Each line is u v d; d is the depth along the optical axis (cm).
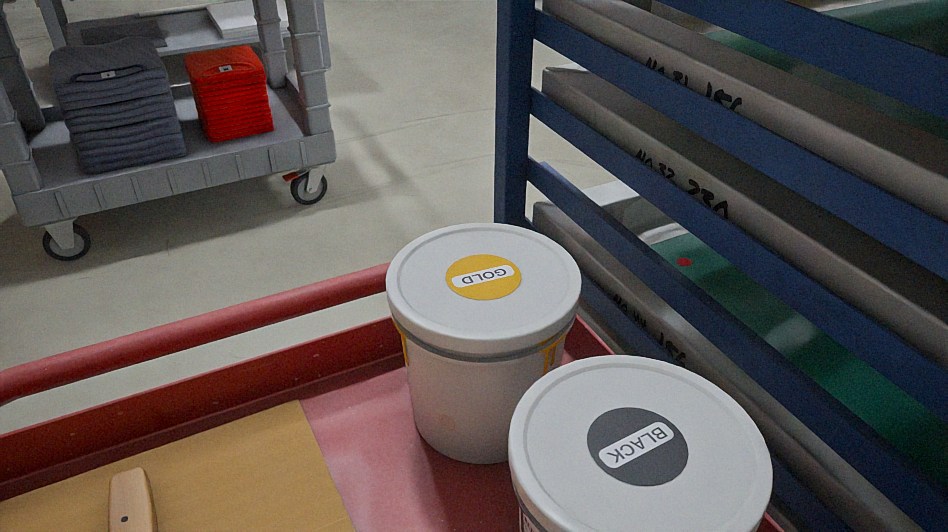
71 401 169.3
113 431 49.8
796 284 42.5
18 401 169.4
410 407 53.4
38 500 46.6
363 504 46.6
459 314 42.8
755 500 32.0
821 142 39.4
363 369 56.6
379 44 369.7
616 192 74.2
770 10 39.0
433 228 228.9
